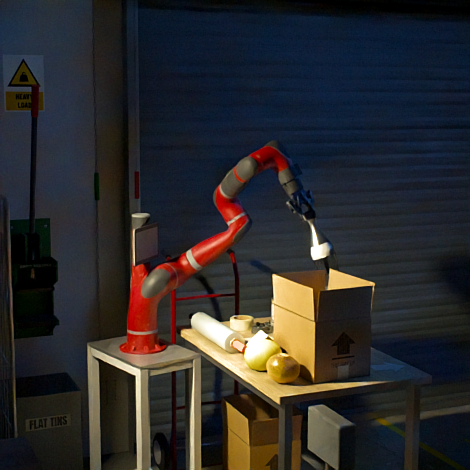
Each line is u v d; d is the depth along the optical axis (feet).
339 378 11.029
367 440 16.858
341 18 16.740
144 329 13.020
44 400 14.338
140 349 13.042
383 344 17.949
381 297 17.790
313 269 17.135
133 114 15.206
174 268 13.163
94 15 15.013
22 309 15.182
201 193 16.030
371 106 17.231
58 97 14.967
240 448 13.090
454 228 18.302
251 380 11.136
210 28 15.765
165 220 15.834
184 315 16.184
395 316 17.960
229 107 16.084
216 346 12.563
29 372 15.420
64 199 15.243
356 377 11.145
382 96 17.282
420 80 17.592
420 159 17.785
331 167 17.042
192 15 15.603
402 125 17.513
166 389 16.195
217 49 15.858
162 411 16.239
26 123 14.821
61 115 15.027
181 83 15.664
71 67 14.982
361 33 16.948
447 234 18.241
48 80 14.864
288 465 10.687
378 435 17.113
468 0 17.188
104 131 15.351
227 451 13.594
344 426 9.304
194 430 13.078
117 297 15.854
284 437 10.618
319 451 9.705
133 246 12.634
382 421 17.861
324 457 9.607
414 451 11.392
